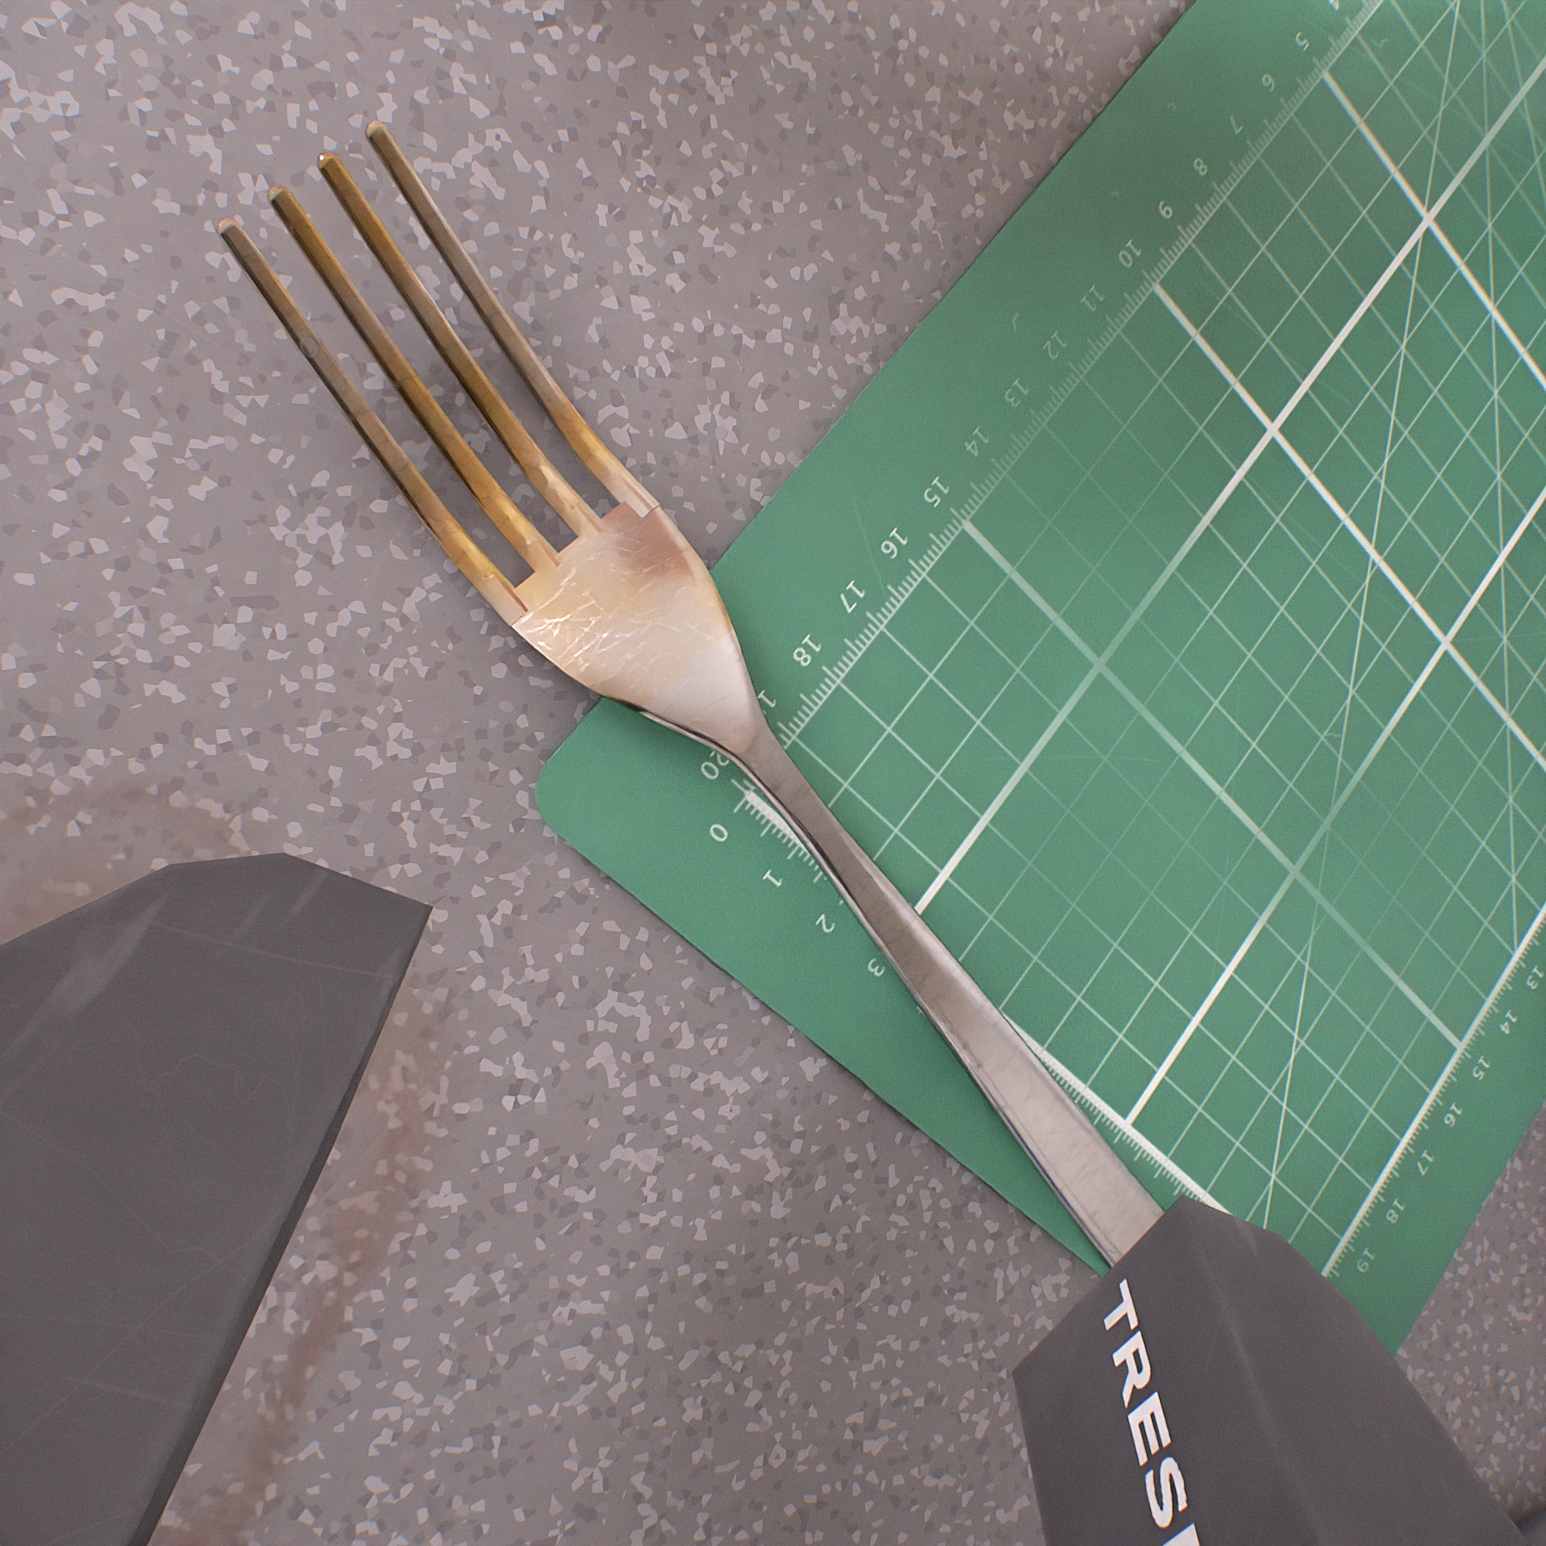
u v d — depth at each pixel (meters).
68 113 0.122
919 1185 0.161
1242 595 0.174
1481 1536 0.072
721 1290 0.151
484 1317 0.141
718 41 0.146
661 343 0.144
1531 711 0.196
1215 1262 0.082
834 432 0.150
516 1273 0.142
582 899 0.143
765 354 0.149
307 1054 0.059
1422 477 0.185
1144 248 0.166
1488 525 0.191
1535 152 0.192
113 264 0.124
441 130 0.135
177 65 0.125
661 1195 0.148
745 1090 0.151
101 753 0.125
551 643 0.134
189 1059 0.056
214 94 0.126
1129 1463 0.080
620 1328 0.147
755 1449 0.154
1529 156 0.191
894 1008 0.156
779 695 0.149
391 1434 0.138
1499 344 0.190
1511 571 0.193
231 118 0.127
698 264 0.146
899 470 0.154
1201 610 0.171
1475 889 0.192
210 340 0.127
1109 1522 0.080
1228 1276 0.081
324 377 0.122
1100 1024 0.167
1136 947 0.169
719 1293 0.151
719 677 0.136
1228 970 0.175
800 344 0.151
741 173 0.147
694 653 0.136
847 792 0.153
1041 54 0.162
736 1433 0.153
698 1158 0.150
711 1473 0.152
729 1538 0.153
